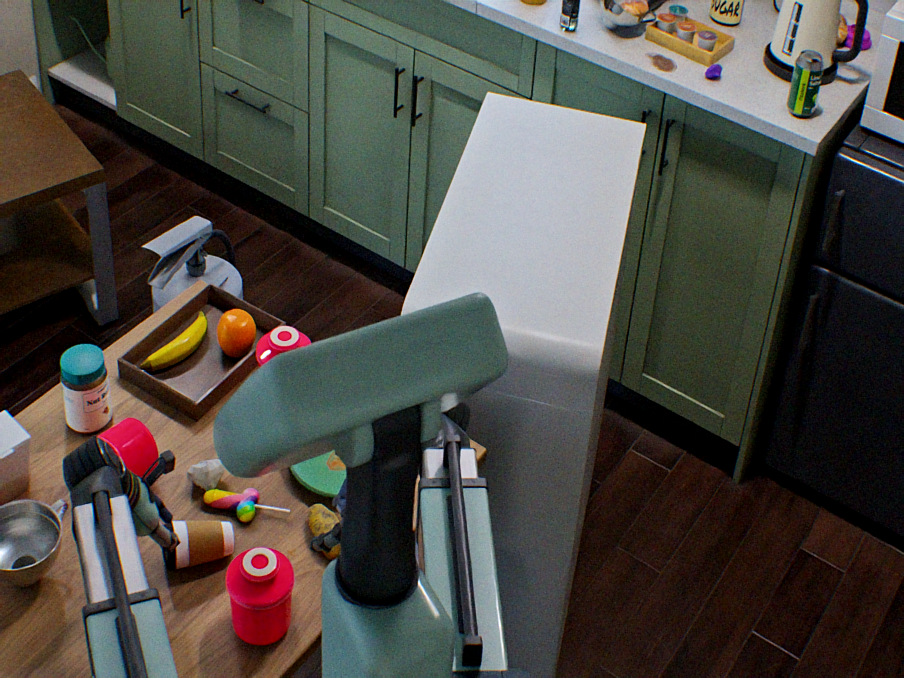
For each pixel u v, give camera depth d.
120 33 4.072
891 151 2.872
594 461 3.273
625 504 3.250
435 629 0.973
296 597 1.937
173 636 1.864
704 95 2.889
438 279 2.352
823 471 3.231
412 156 3.537
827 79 2.964
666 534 3.184
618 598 3.019
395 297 3.814
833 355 3.073
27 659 1.811
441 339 0.891
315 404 0.845
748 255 3.034
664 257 3.182
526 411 2.307
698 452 3.413
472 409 2.334
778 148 2.861
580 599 3.009
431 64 3.361
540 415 2.304
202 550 1.936
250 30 3.723
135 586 1.447
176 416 2.210
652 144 3.056
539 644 2.608
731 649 2.929
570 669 2.856
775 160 2.878
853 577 3.120
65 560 1.953
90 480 1.589
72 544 1.978
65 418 2.184
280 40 3.667
